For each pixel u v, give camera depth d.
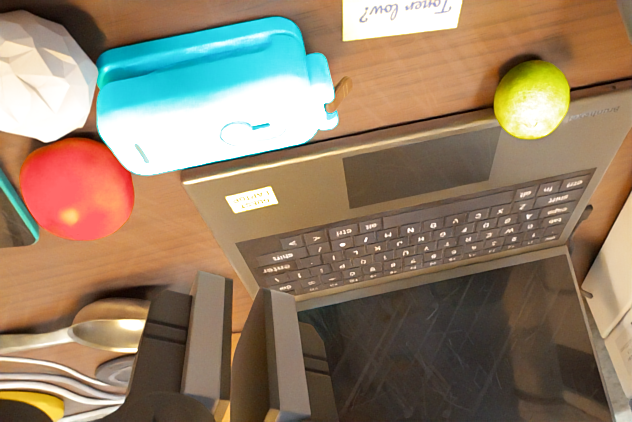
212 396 0.082
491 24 0.298
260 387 0.093
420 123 0.351
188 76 0.252
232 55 0.261
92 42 0.258
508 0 0.286
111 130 0.249
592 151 0.407
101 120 0.248
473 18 0.292
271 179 0.357
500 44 0.312
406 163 0.372
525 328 0.531
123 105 0.247
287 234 0.421
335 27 0.279
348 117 0.339
